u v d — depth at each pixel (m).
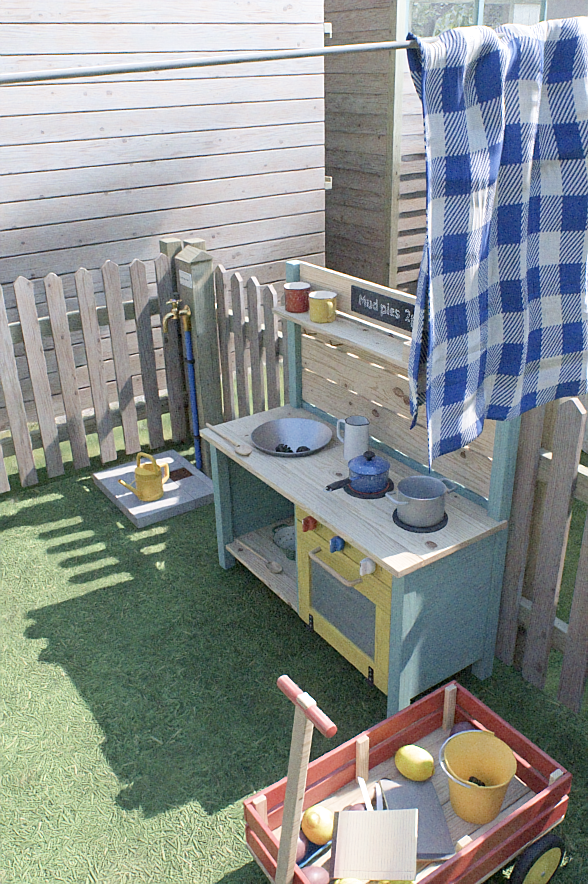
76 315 3.280
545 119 0.651
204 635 2.567
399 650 2.061
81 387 4.215
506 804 1.792
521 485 2.090
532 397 0.756
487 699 2.284
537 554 2.186
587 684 2.330
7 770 2.094
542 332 0.730
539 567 2.116
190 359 3.290
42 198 3.779
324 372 2.650
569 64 0.633
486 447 2.104
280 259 4.676
